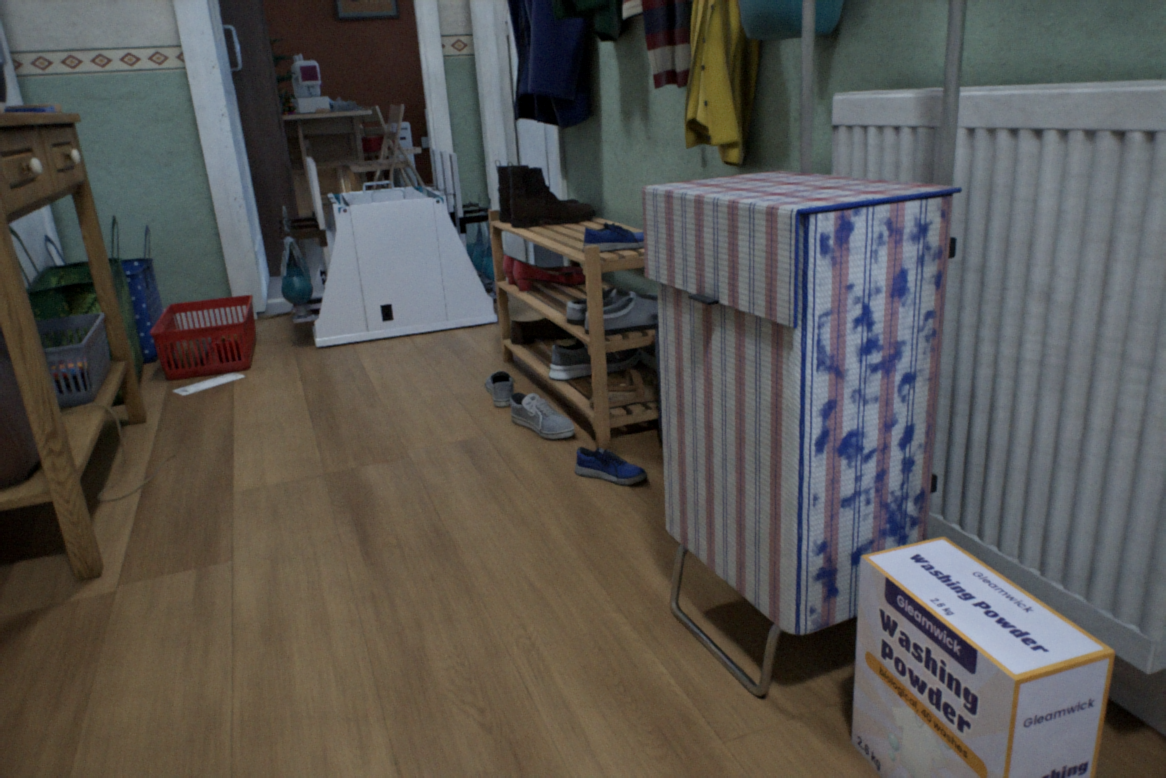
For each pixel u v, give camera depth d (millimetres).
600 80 2320
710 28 1580
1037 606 863
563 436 2029
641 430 2071
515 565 1511
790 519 1023
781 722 1103
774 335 977
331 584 1488
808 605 1057
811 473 999
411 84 7215
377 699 1193
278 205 4192
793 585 1050
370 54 7034
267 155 4111
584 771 1043
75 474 1513
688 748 1069
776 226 920
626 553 1527
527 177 2306
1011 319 1042
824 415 981
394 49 7090
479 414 2243
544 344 2561
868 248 941
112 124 3039
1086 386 966
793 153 1564
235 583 1510
